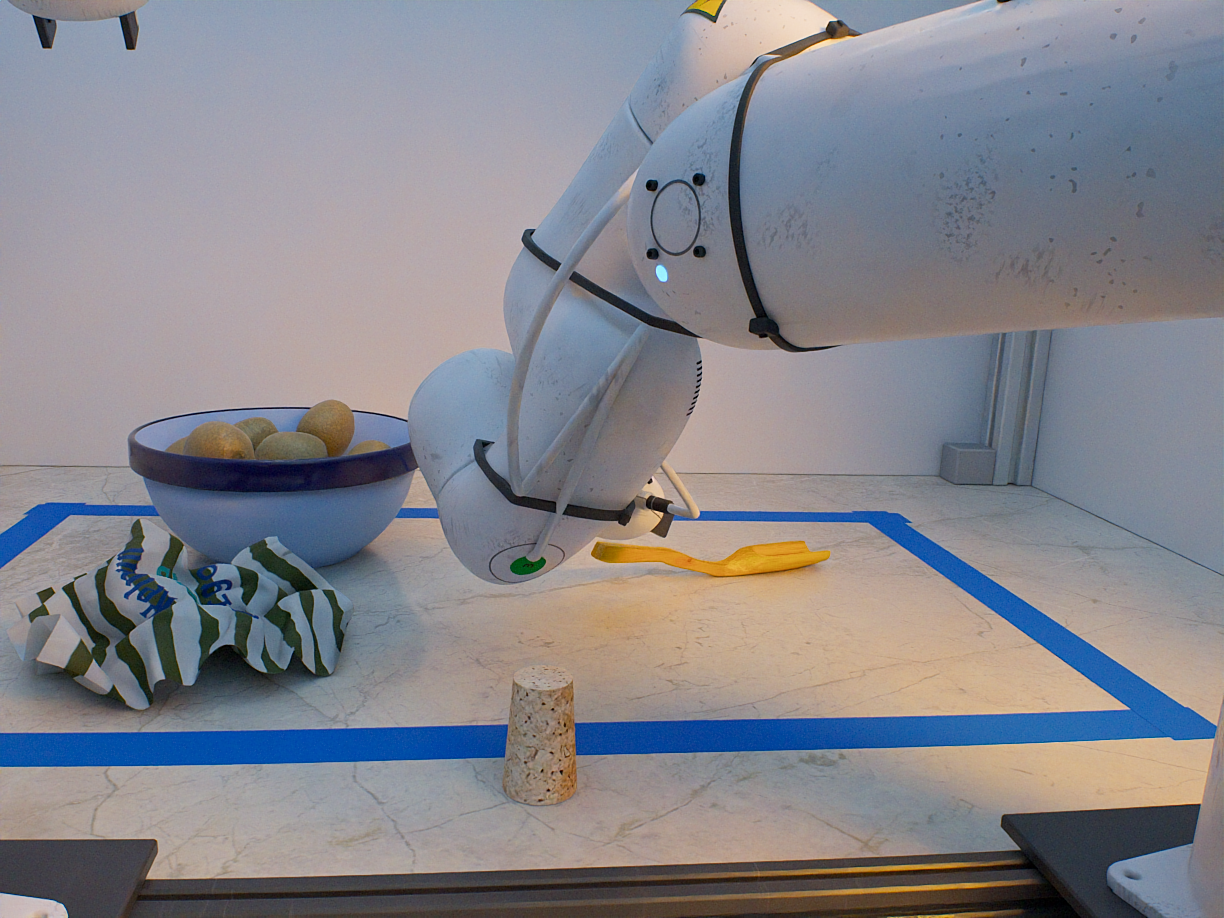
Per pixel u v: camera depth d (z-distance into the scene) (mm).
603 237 440
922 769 474
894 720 521
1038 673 586
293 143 931
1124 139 214
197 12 898
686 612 658
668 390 443
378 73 927
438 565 730
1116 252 223
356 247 958
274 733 483
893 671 581
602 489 476
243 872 379
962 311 254
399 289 971
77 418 963
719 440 1040
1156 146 210
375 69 925
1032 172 228
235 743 472
